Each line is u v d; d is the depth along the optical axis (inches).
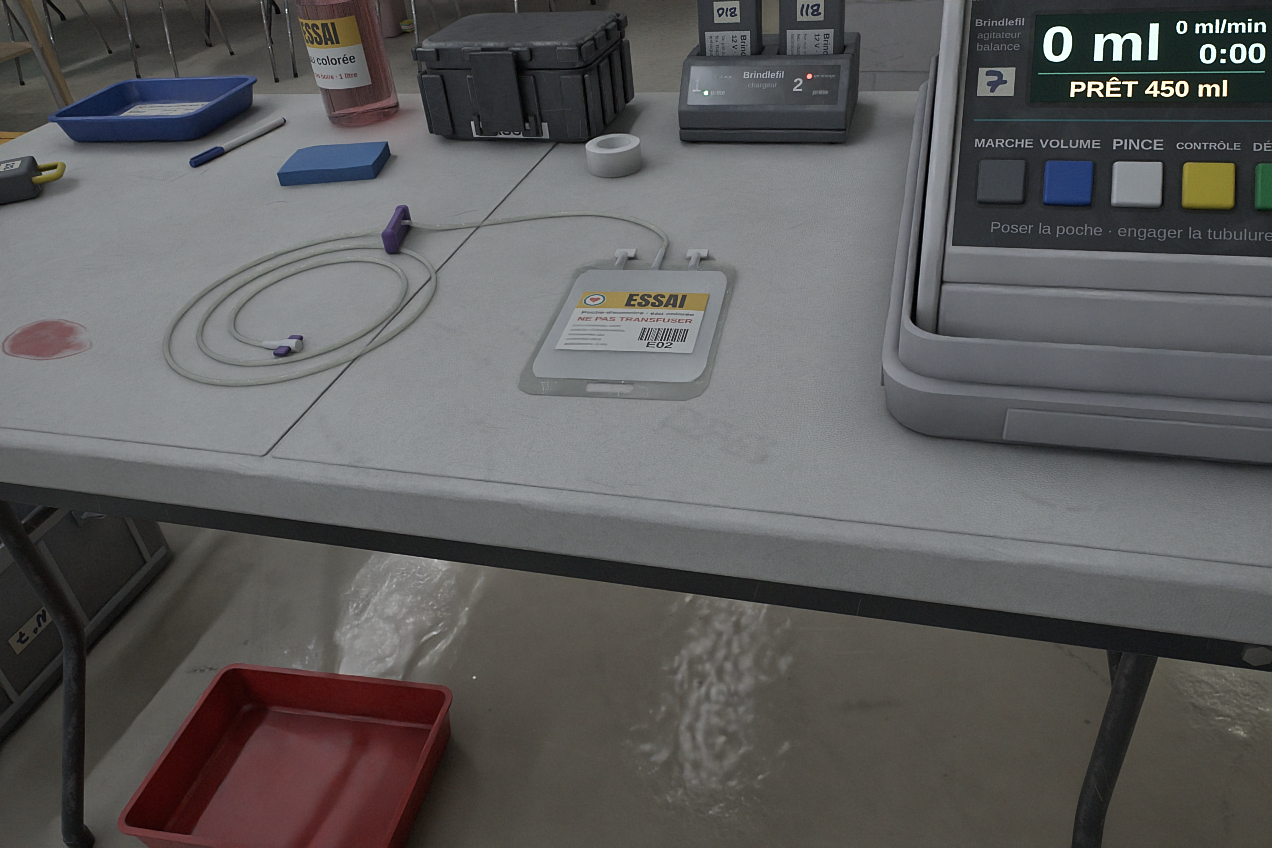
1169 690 50.30
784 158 37.06
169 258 34.37
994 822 45.24
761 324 27.03
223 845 44.45
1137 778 46.42
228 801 49.58
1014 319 21.76
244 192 39.15
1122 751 32.00
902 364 21.93
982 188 21.26
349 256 33.17
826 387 24.23
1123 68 21.24
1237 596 18.15
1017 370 20.70
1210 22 21.01
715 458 22.27
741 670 53.78
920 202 26.58
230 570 64.24
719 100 38.05
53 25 222.19
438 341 27.83
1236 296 20.27
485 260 31.97
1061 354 20.22
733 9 37.71
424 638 57.79
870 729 49.95
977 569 19.43
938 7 108.29
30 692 55.24
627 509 21.25
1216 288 20.21
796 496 20.94
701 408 23.95
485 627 58.09
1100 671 51.64
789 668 53.61
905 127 38.65
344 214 36.30
